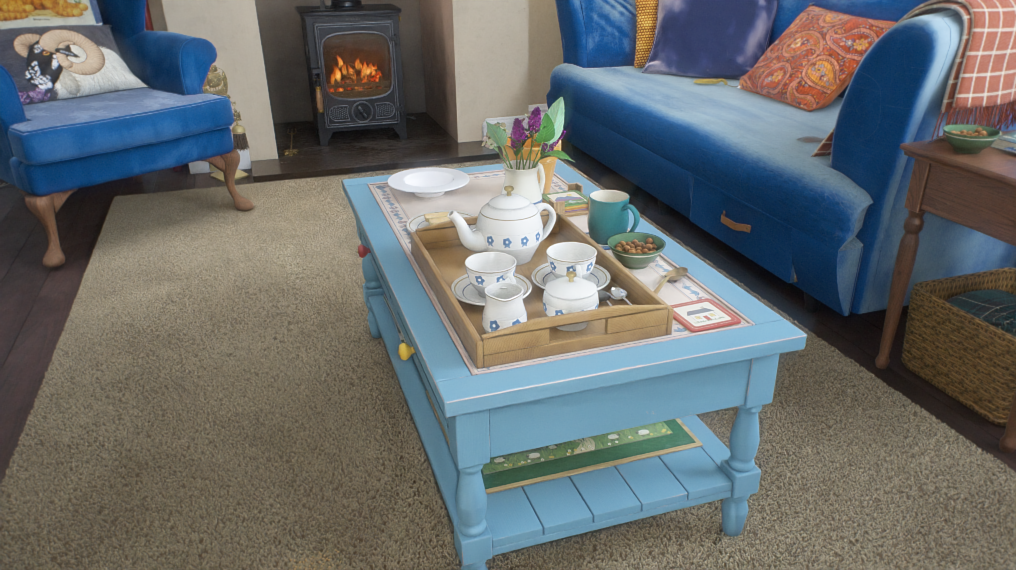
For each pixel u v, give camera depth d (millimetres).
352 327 2241
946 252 2152
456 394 1107
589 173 3605
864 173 2017
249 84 3587
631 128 3028
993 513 1520
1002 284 2058
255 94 3612
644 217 3008
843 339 2173
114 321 2269
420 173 1974
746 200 2389
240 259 2688
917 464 1654
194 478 1643
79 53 2939
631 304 1325
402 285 1439
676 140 2718
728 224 2479
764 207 2306
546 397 1144
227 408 1867
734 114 2748
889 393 1895
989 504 1544
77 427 1796
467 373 1158
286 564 1422
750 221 2422
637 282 1340
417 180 1967
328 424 1806
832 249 2061
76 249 2810
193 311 2341
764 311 1332
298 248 2780
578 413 1220
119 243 2806
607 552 1440
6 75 2517
